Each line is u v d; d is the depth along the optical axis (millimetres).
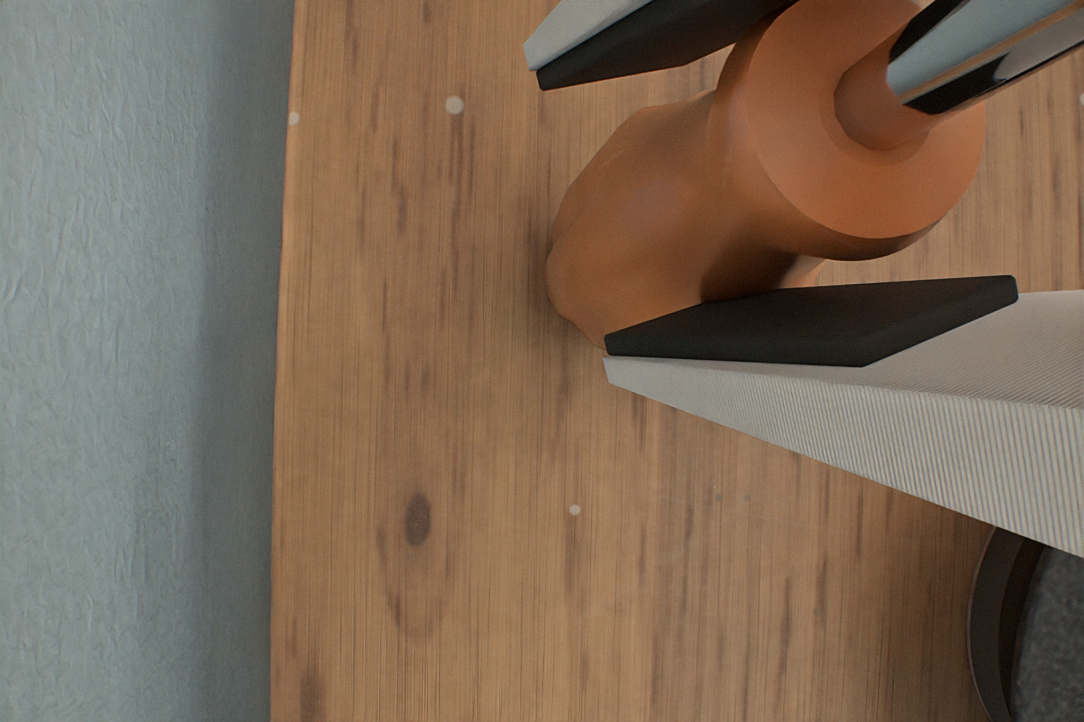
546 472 154
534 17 156
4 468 112
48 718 124
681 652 155
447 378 153
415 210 153
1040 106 166
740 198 61
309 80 152
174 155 179
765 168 57
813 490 158
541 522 153
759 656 156
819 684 157
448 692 151
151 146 165
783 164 57
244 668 250
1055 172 166
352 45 153
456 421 152
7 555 113
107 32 140
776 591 157
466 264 154
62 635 130
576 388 155
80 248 135
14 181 113
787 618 157
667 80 158
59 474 129
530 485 153
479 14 155
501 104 155
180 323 188
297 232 151
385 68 153
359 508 150
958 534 161
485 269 154
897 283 69
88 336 139
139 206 160
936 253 162
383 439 151
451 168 154
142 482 166
